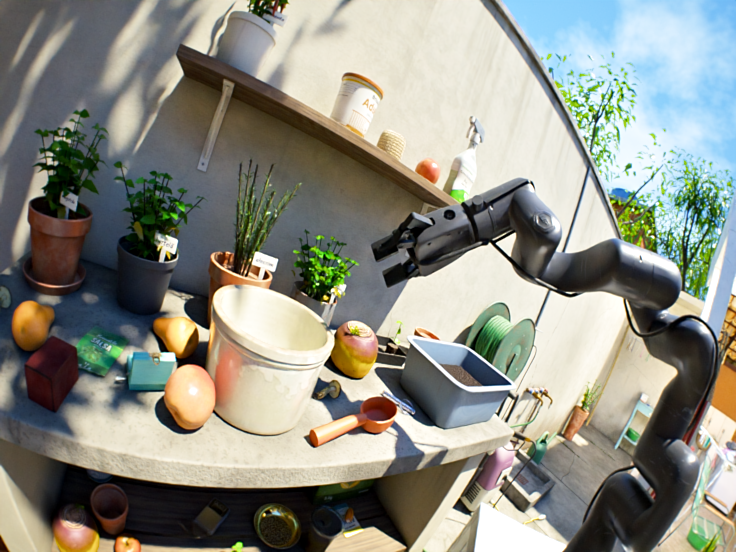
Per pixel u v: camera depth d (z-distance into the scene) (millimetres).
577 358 2594
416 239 471
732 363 2994
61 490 416
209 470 335
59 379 238
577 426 3117
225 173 691
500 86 1044
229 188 707
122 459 265
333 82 751
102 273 548
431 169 836
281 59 664
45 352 236
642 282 367
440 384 694
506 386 774
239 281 583
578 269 473
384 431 590
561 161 1414
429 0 791
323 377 681
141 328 485
